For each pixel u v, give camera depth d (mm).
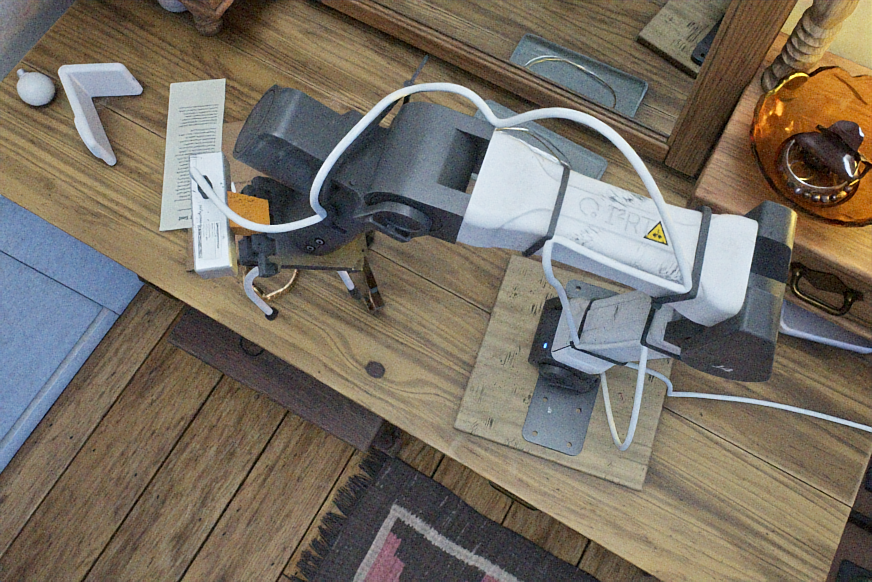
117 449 1579
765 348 469
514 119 456
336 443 1580
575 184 473
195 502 1539
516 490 856
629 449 857
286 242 580
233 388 1624
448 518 1517
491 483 937
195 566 1495
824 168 670
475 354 914
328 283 949
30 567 1497
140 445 1582
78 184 1004
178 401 1615
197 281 952
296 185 510
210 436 1587
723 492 853
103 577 1489
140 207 990
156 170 1010
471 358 912
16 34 1112
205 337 1207
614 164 1007
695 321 501
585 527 841
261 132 473
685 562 826
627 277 491
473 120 475
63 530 1522
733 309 463
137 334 1671
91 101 1039
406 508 1524
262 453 1575
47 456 1575
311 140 480
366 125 471
